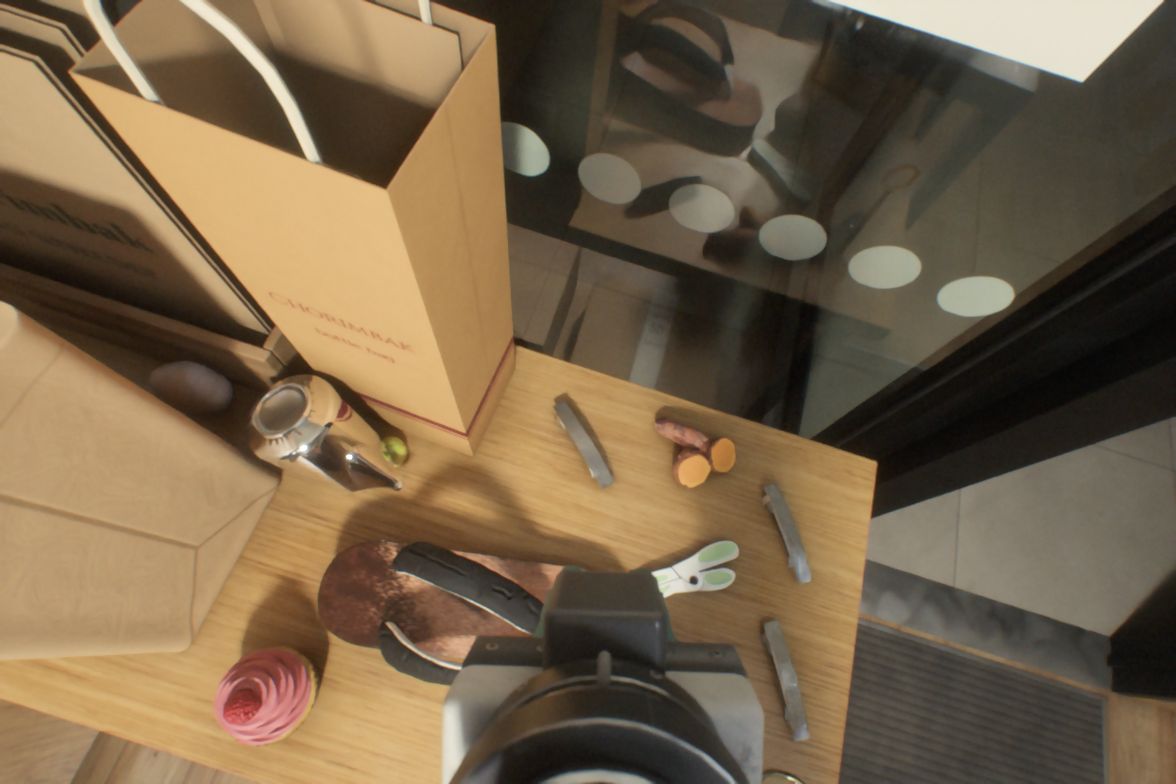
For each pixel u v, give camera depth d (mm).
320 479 457
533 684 139
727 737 145
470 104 252
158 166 253
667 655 174
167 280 417
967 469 580
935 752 1286
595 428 555
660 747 112
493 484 524
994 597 1432
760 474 558
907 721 1302
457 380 388
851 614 520
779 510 532
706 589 502
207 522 420
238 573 474
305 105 332
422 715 453
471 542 504
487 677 156
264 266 309
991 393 510
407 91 296
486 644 177
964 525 1491
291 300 340
